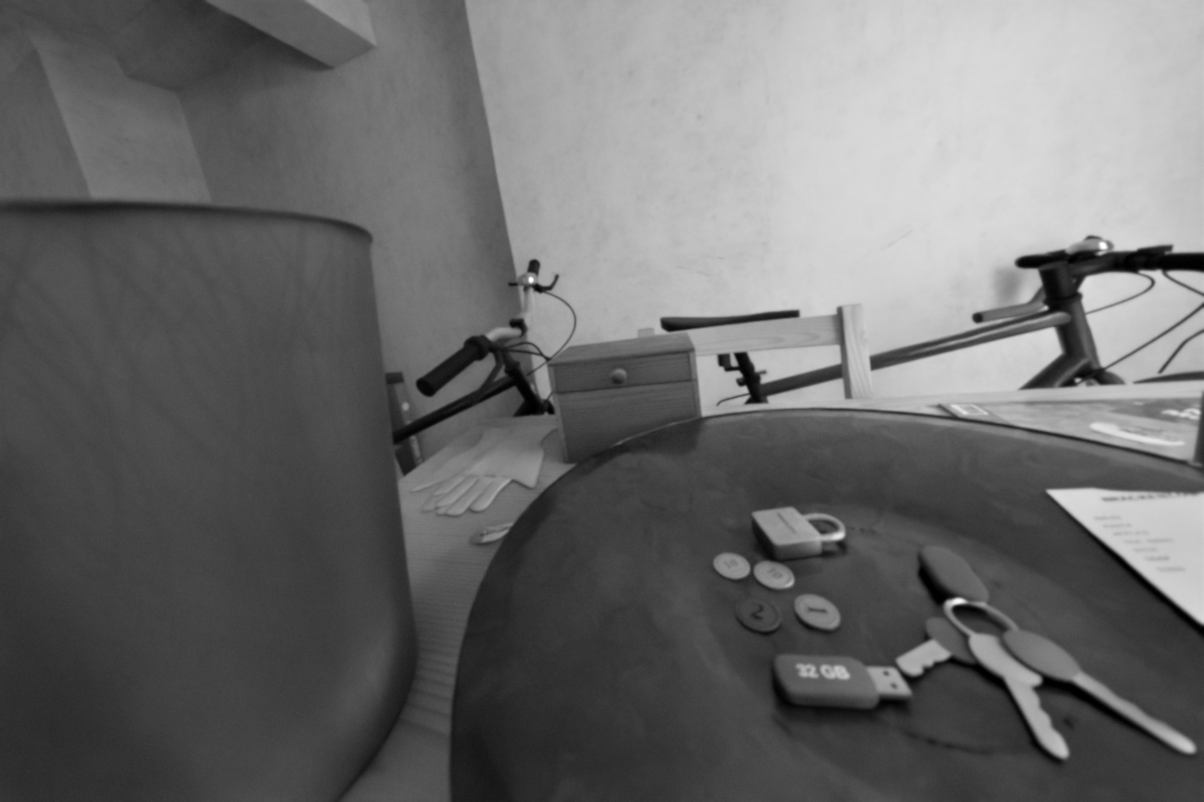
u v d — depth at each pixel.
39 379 0.113
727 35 0.974
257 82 1.830
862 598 0.232
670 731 0.167
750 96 0.987
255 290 0.142
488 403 1.797
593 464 0.386
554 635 0.209
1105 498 0.249
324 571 0.177
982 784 0.147
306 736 0.180
